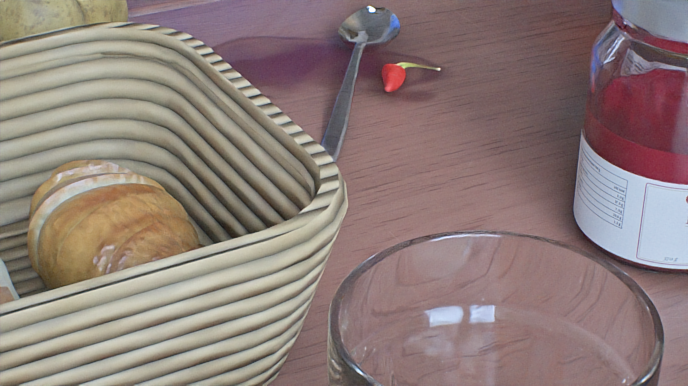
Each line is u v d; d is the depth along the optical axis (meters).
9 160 0.564
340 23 0.745
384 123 0.657
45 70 0.562
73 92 0.570
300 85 0.687
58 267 0.495
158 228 0.496
